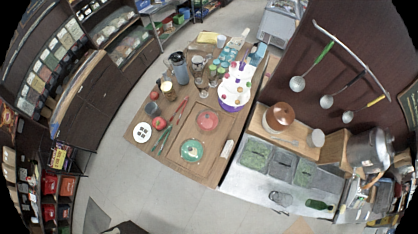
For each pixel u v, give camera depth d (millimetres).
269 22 1874
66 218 823
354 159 400
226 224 1265
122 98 1741
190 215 1307
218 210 1337
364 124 413
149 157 1556
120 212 1241
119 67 1479
